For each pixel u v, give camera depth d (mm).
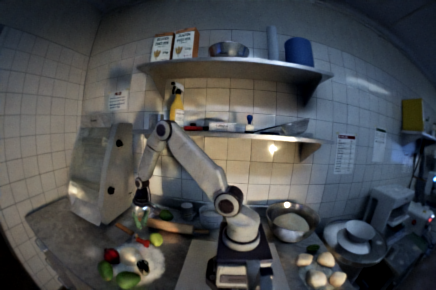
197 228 751
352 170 863
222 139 942
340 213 909
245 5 815
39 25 298
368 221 754
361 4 527
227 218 409
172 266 501
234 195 396
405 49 554
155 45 732
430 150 622
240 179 959
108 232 612
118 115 1000
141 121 984
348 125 836
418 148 695
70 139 935
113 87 981
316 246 546
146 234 687
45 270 363
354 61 762
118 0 846
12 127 334
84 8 647
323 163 889
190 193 1004
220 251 374
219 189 413
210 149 957
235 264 341
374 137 807
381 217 585
